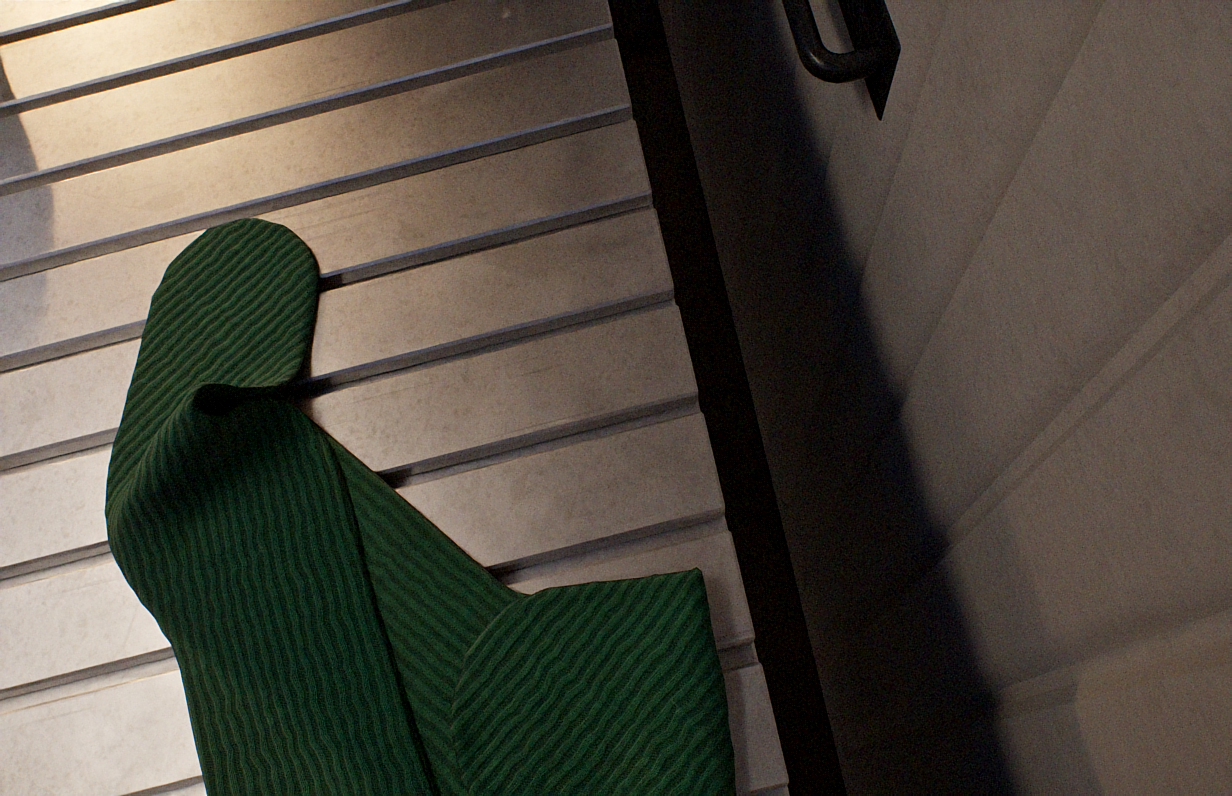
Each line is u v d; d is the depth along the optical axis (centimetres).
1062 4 33.0
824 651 109.1
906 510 63.5
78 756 38.6
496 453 43.0
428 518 40.9
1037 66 35.6
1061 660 44.0
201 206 48.6
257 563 40.2
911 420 58.7
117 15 55.5
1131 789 38.2
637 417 42.7
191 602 39.8
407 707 37.4
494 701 37.0
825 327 77.6
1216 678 30.8
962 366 48.4
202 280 46.4
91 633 40.5
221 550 40.6
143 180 49.6
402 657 38.4
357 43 51.6
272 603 39.4
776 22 75.6
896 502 65.6
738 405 131.1
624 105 48.2
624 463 40.9
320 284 46.8
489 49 50.5
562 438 42.9
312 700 37.7
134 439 43.4
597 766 35.7
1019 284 40.1
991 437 46.4
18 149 51.4
